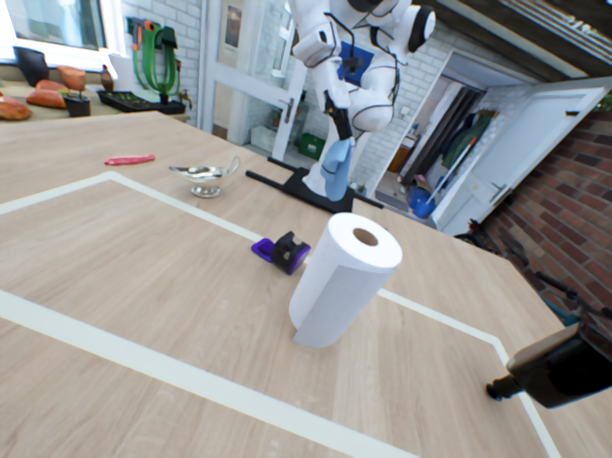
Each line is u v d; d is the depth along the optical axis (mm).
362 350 450
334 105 531
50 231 434
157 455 261
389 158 3124
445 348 523
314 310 354
